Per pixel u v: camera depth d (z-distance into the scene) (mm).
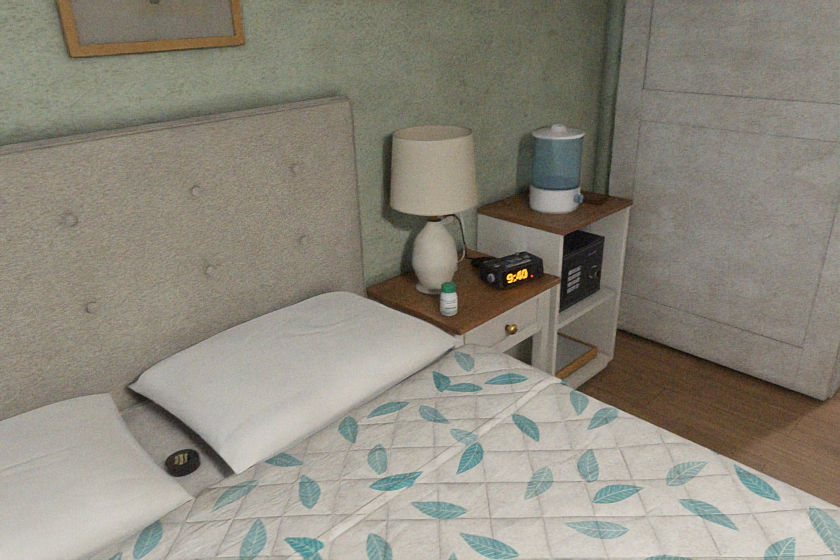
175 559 1065
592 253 2464
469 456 1297
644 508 1153
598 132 2843
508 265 2053
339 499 1181
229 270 1638
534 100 2456
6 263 1278
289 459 1291
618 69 2689
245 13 1558
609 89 2745
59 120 1338
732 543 1074
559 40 2465
